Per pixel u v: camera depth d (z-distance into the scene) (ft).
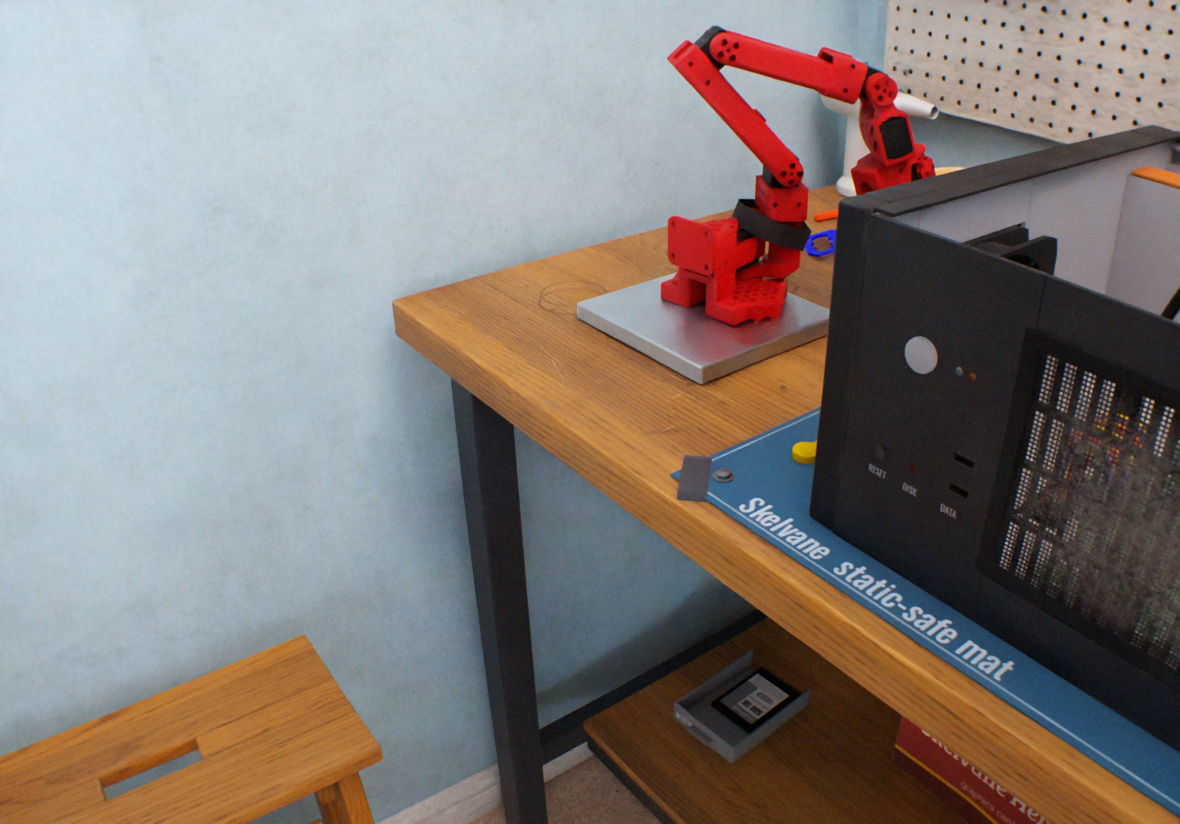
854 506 1.761
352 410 3.145
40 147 2.235
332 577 3.353
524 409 2.406
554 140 3.207
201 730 2.731
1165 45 2.732
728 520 1.896
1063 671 1.444
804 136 3.927
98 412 2.609
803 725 3.910
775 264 2.699
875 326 1.586
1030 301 1.315
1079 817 1.285
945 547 1.597
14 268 2.310
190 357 2.728
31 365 2.434
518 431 3.617
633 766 3.754
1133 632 1.306
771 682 4.102
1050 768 1.313
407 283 3.087
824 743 3.814
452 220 3.095
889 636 1.580
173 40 2.341
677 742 3.861
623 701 4.079
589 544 4.100
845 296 1.623
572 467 2.288
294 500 3.138
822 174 4.086
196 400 2.791
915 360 1.523
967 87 3.443
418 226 3.029
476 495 3.200
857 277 1.586
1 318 2.335
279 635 3.306
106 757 2.611
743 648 4.348
